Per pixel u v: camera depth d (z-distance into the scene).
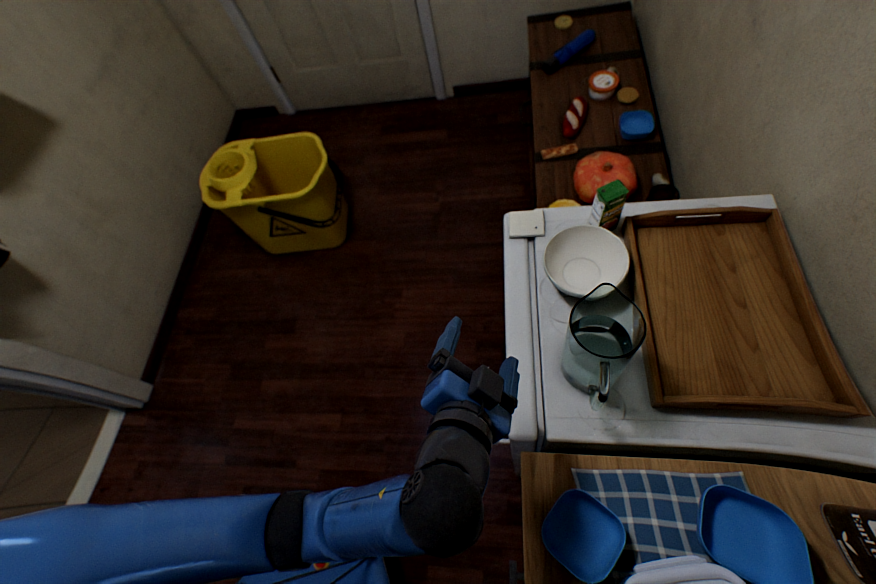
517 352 0.844
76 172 1.638
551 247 0.872
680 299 0.821
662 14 1.569
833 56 0.802
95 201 1.701
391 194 2.164
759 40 0.991
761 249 0.836
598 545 0.659
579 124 1.510
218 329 1.990
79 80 1.676
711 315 0.798
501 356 1.699
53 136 1.575
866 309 0.727
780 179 0.907
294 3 2.013
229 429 1.769
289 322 1.940
